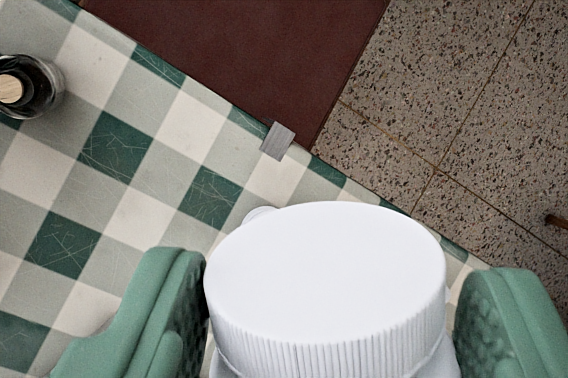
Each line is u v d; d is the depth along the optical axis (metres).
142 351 0.071
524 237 1.550
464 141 1.394
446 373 0.092
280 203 0.438
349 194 0.458
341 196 0.456
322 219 0.107
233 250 0.100
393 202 1.368
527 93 1.423
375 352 0.074
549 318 0.076
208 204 0.417
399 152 1.336
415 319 0.076
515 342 0.072
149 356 0.071
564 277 1.647
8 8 0.340
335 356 0.073
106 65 0.367
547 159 1.505
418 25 1.265
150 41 0.646
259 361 0.078
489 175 1.450
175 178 0.403
